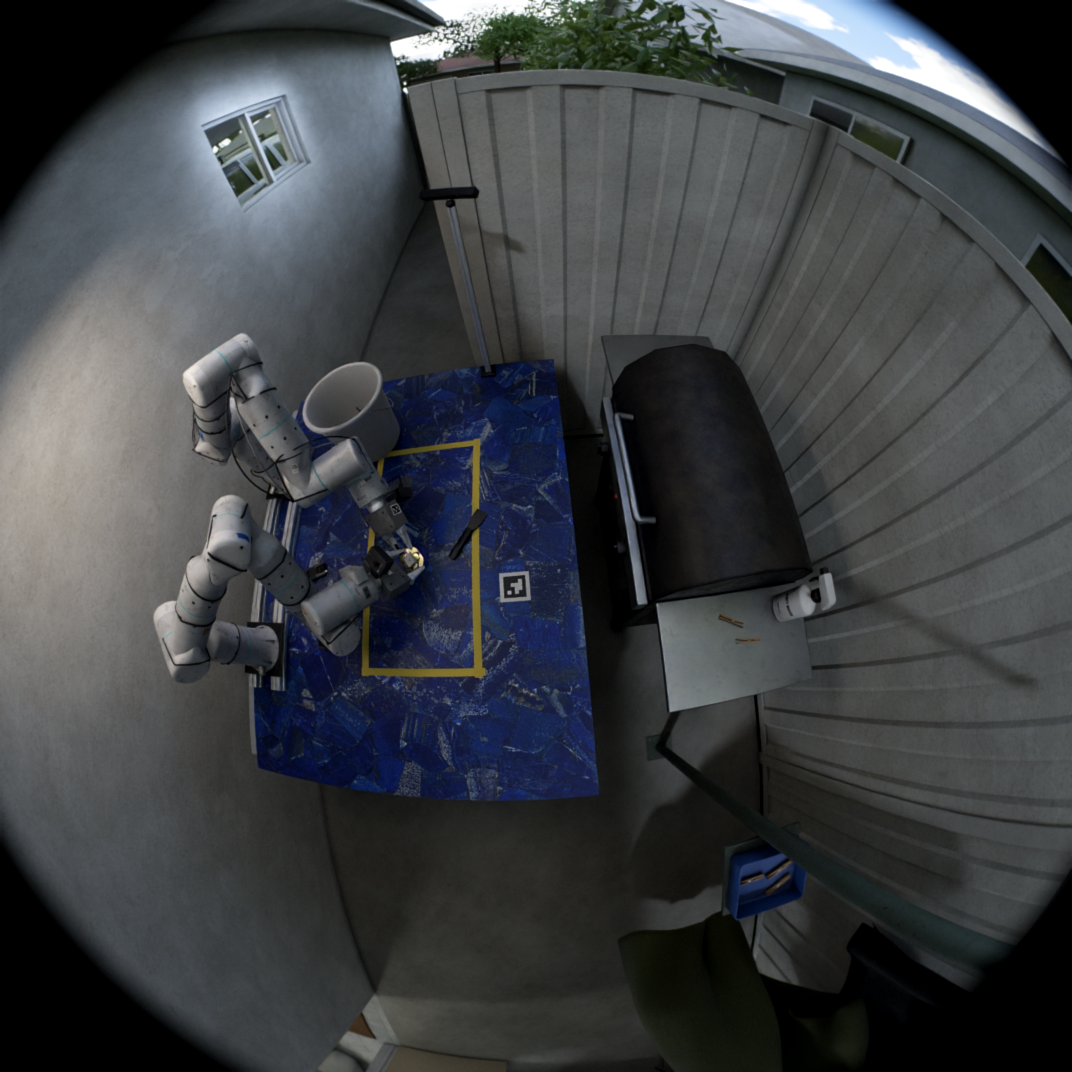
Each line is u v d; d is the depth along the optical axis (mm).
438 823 1401
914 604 663
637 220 909
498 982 987
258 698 957
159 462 825
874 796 663
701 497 819
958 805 347
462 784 878
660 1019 386
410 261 3010
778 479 832
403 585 964
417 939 1105
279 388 1537
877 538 812
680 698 830
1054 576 242
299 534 1168
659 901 1195
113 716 491
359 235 2170
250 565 664
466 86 457
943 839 344
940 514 572
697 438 868
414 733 933
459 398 1341
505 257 1026
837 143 444
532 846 1356
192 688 868
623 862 1303
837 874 297
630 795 1437
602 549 1873
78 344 383
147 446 763
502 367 1391
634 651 1687
